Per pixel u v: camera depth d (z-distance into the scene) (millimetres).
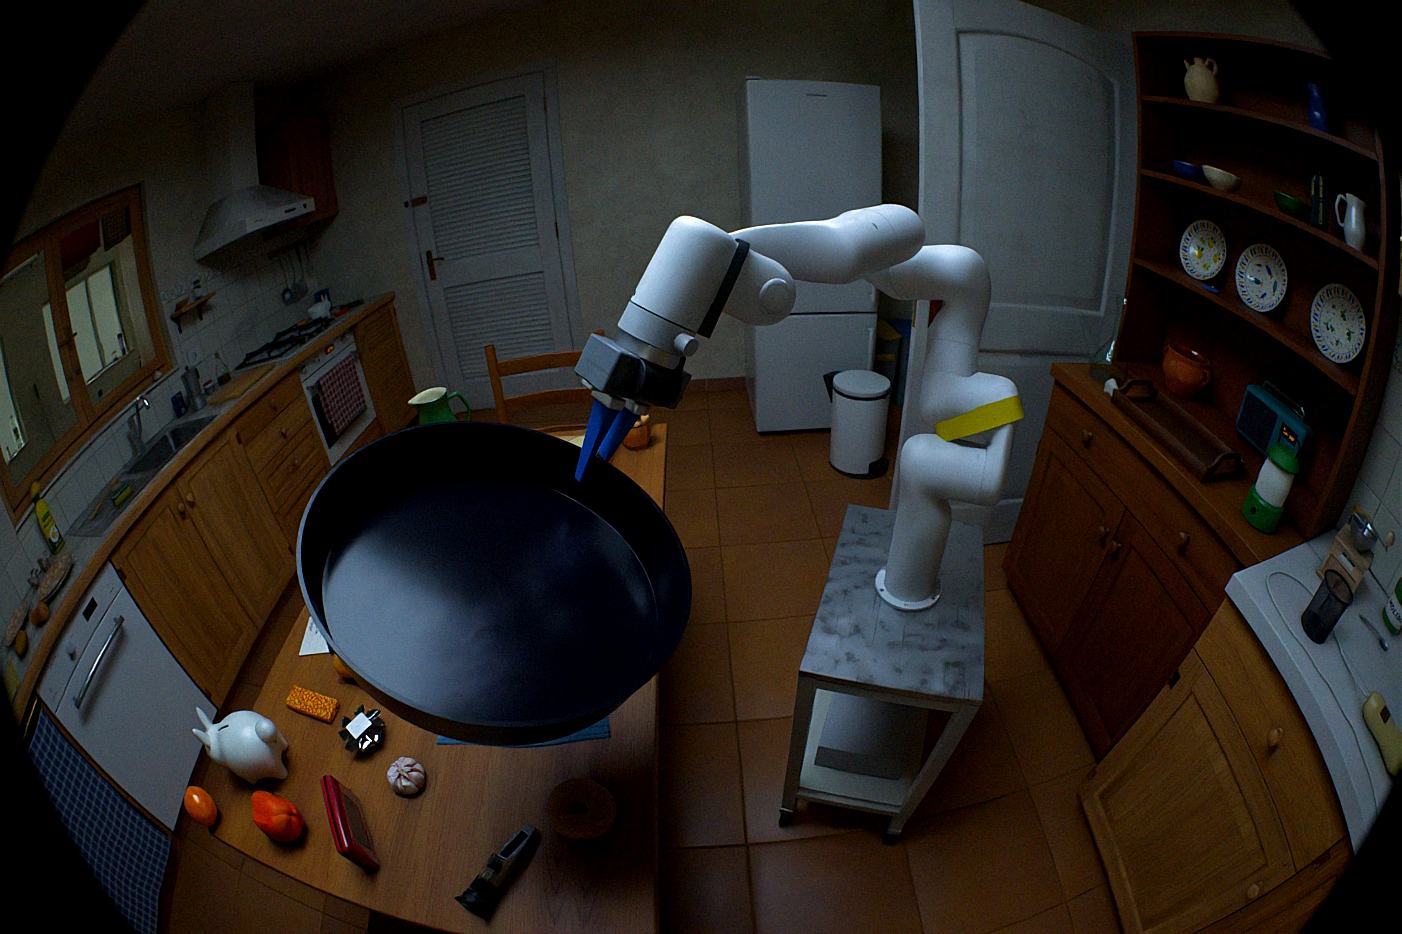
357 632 363
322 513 393
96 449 1016
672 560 519
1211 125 772
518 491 577
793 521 2265
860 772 1099
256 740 500
